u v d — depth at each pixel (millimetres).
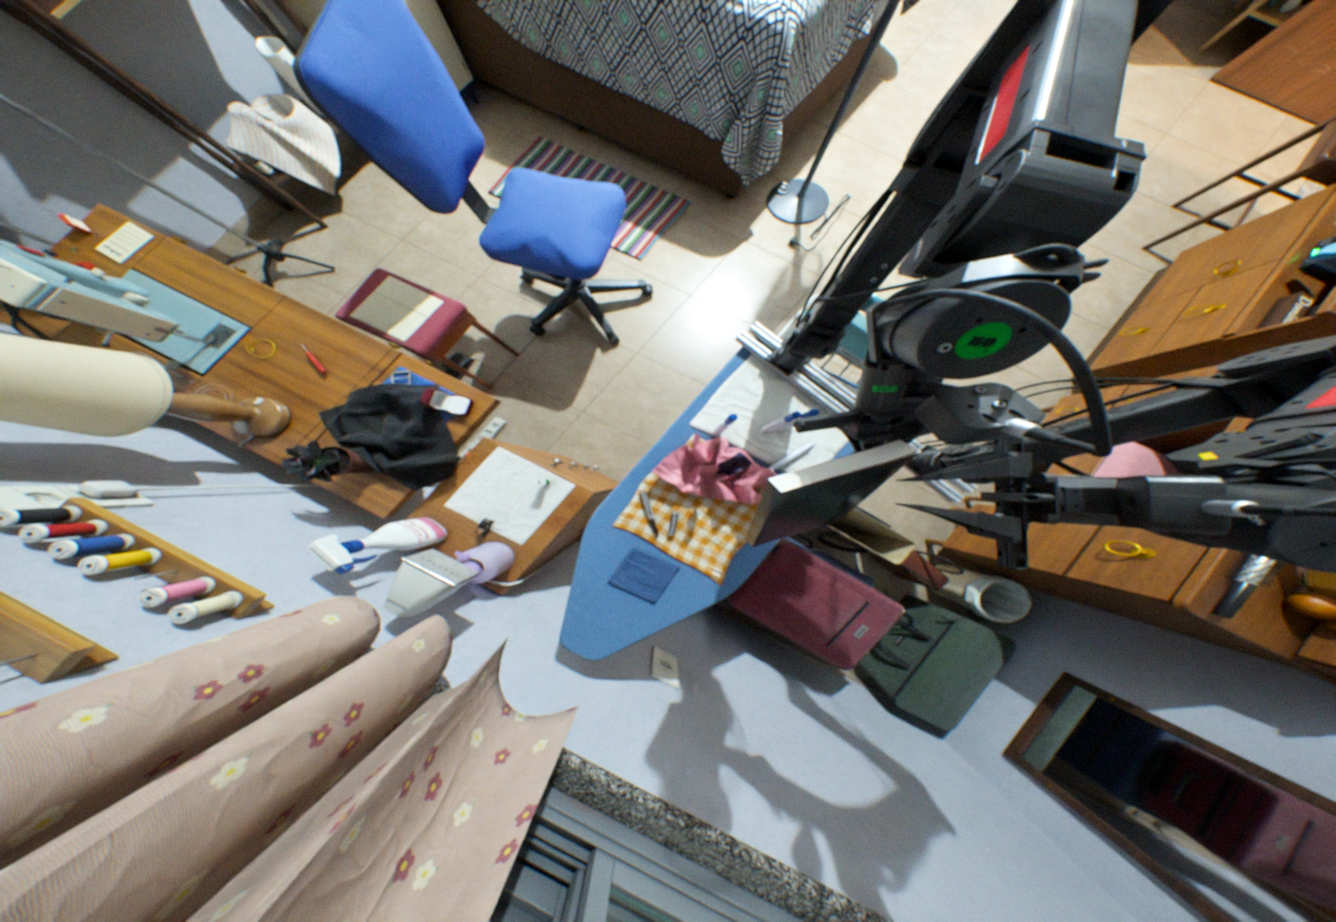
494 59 1429
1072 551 934
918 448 600
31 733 197
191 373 726
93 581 382
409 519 741
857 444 325
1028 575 1095
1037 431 168
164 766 248
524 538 737
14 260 530
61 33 873
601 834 395
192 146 1273
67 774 200
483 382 1430
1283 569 699
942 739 1181
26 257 581
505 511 743
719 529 602
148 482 568
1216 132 1616
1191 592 699
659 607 593
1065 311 147
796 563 986
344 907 206
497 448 754
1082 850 806
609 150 1597
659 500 607
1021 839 792
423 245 1555
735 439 616
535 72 1399
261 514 626
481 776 327
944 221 184
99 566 375
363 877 219
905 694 1133
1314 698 713
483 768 334
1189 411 345
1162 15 1667
